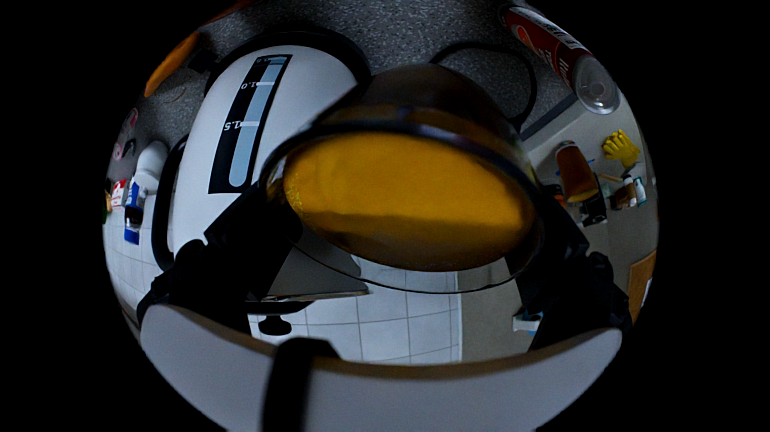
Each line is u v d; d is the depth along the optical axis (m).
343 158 0.053
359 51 0.146
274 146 0.099
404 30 0.128
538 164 0.389
